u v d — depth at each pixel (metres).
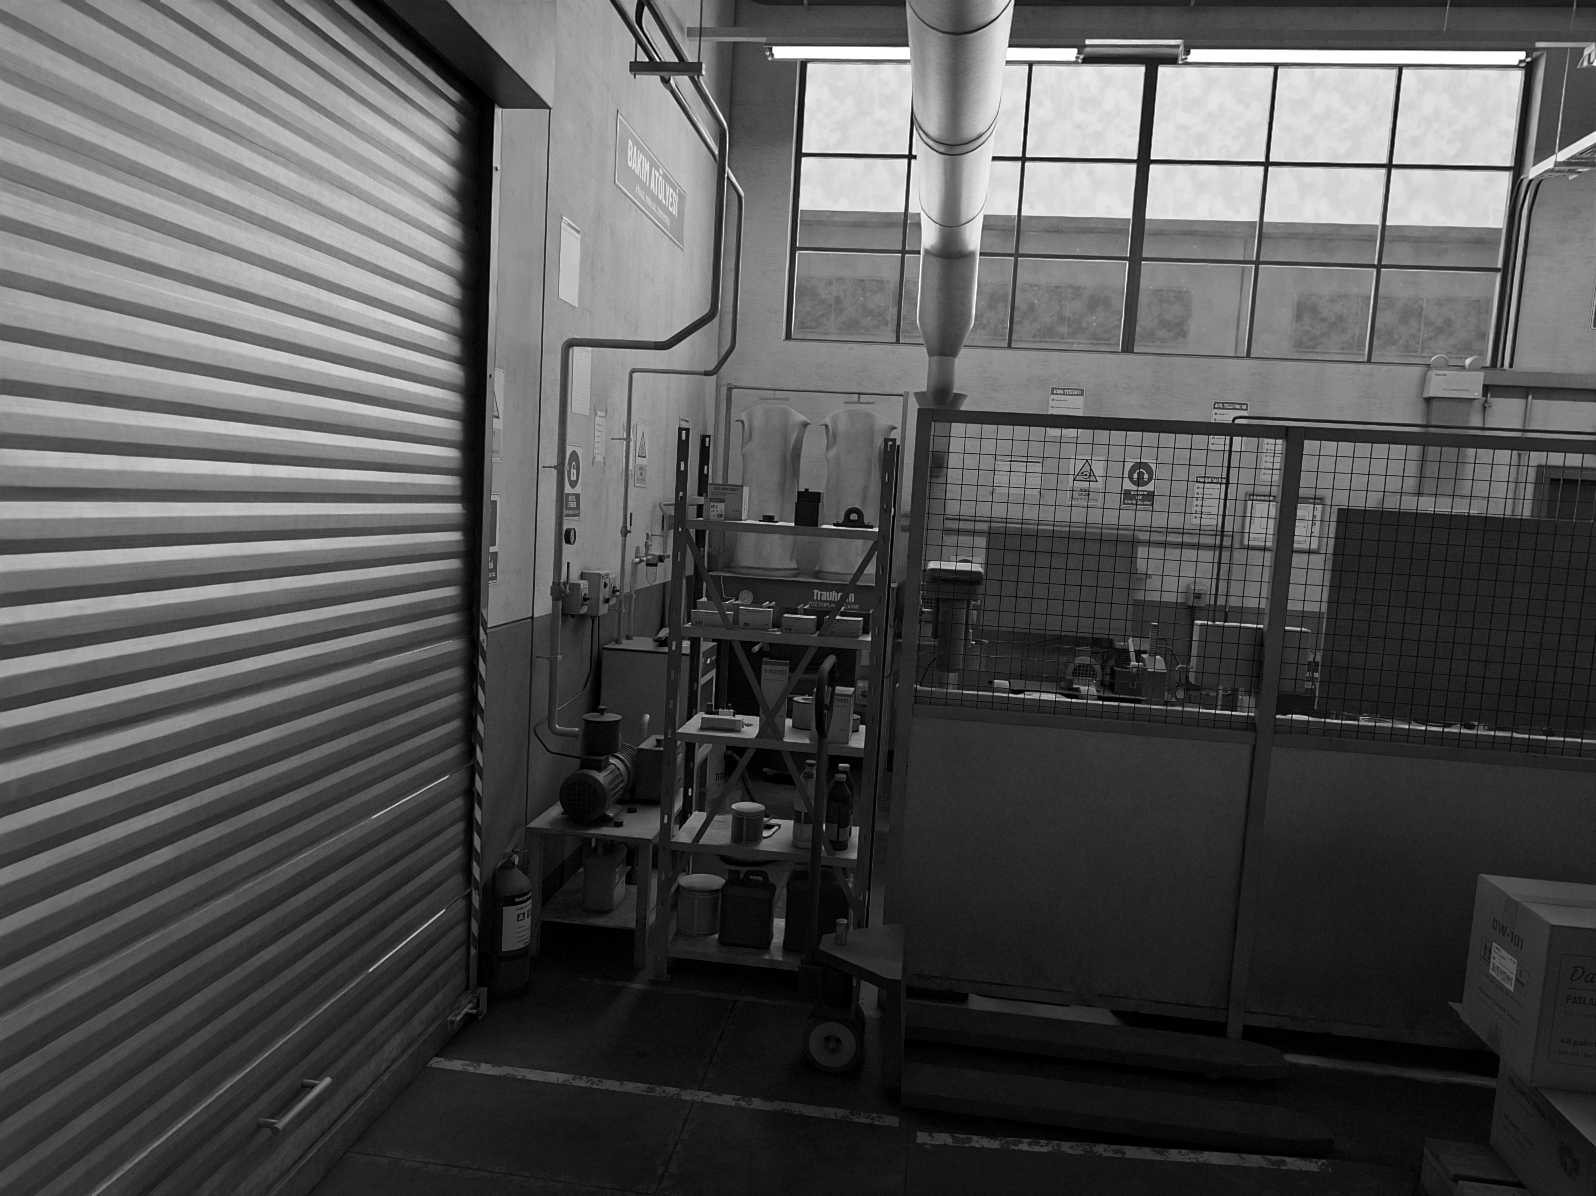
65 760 1.754
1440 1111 3.161
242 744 2.209
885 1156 2.786
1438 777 3.337
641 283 4.955
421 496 2.927
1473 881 3.352
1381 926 3.400
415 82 2.774
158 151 1.897
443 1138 2.753
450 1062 3.112
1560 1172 2.324
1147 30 5.078
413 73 2.764
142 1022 1.962
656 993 3.613
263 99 2.186
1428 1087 3.295
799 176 6.646
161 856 1.995
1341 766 3.371
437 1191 2.548
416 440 2.883
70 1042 1.796
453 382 3.066
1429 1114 3.142
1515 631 3.294
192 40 1.972
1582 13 5.905
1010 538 3.463
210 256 2.052
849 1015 3.141
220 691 2.138
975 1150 2.810
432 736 3.056
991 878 3.545
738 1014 3.501
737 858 4.905
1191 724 3.443
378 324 2.662
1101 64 6.368
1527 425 6.111
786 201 6.545
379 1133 2.758
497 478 3.507
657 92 4.994
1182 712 3.420
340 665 2.570
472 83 3.135
